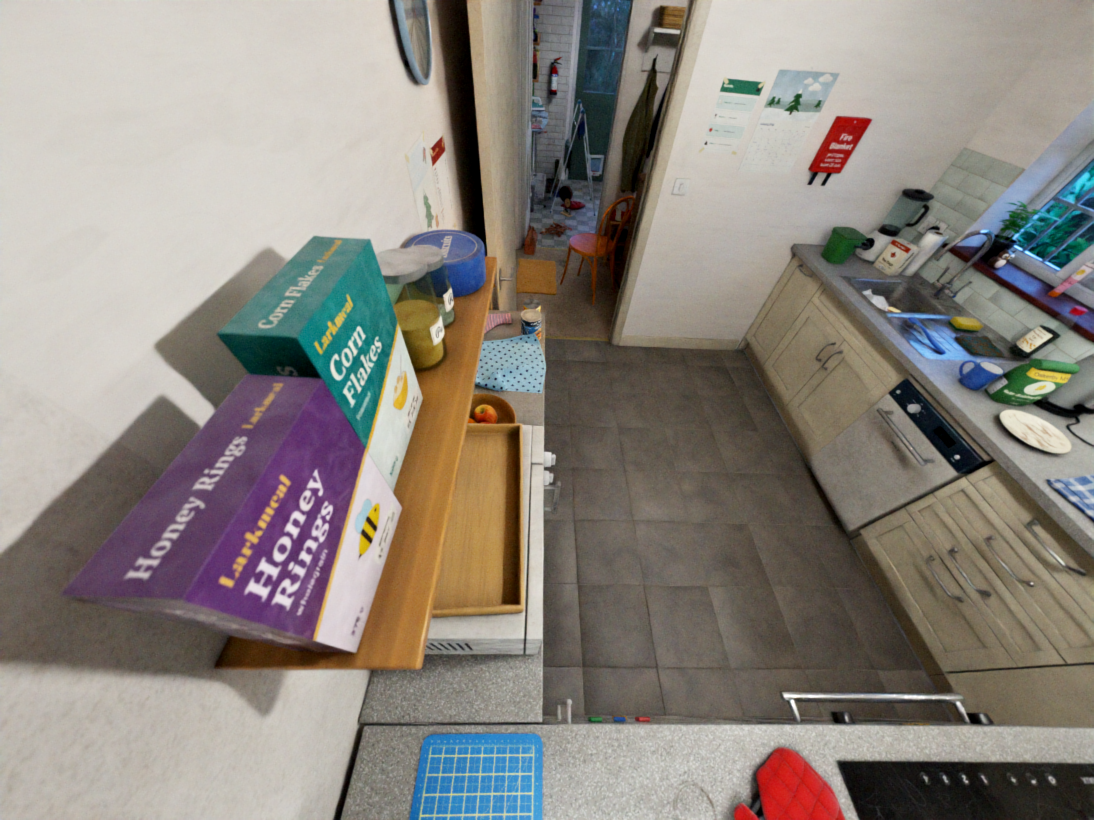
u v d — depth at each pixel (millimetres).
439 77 1132
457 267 802
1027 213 1752
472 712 734
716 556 1870
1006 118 1771
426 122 1019
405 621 416
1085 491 1159
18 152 229
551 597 1700
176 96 325
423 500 515
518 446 840
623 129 3169
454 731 714
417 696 746
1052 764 730
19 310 231
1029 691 1218
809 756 720
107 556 205
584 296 3438
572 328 3095
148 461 310
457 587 636
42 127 240
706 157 1966
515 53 2802
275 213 449
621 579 1770
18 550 235
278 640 321
